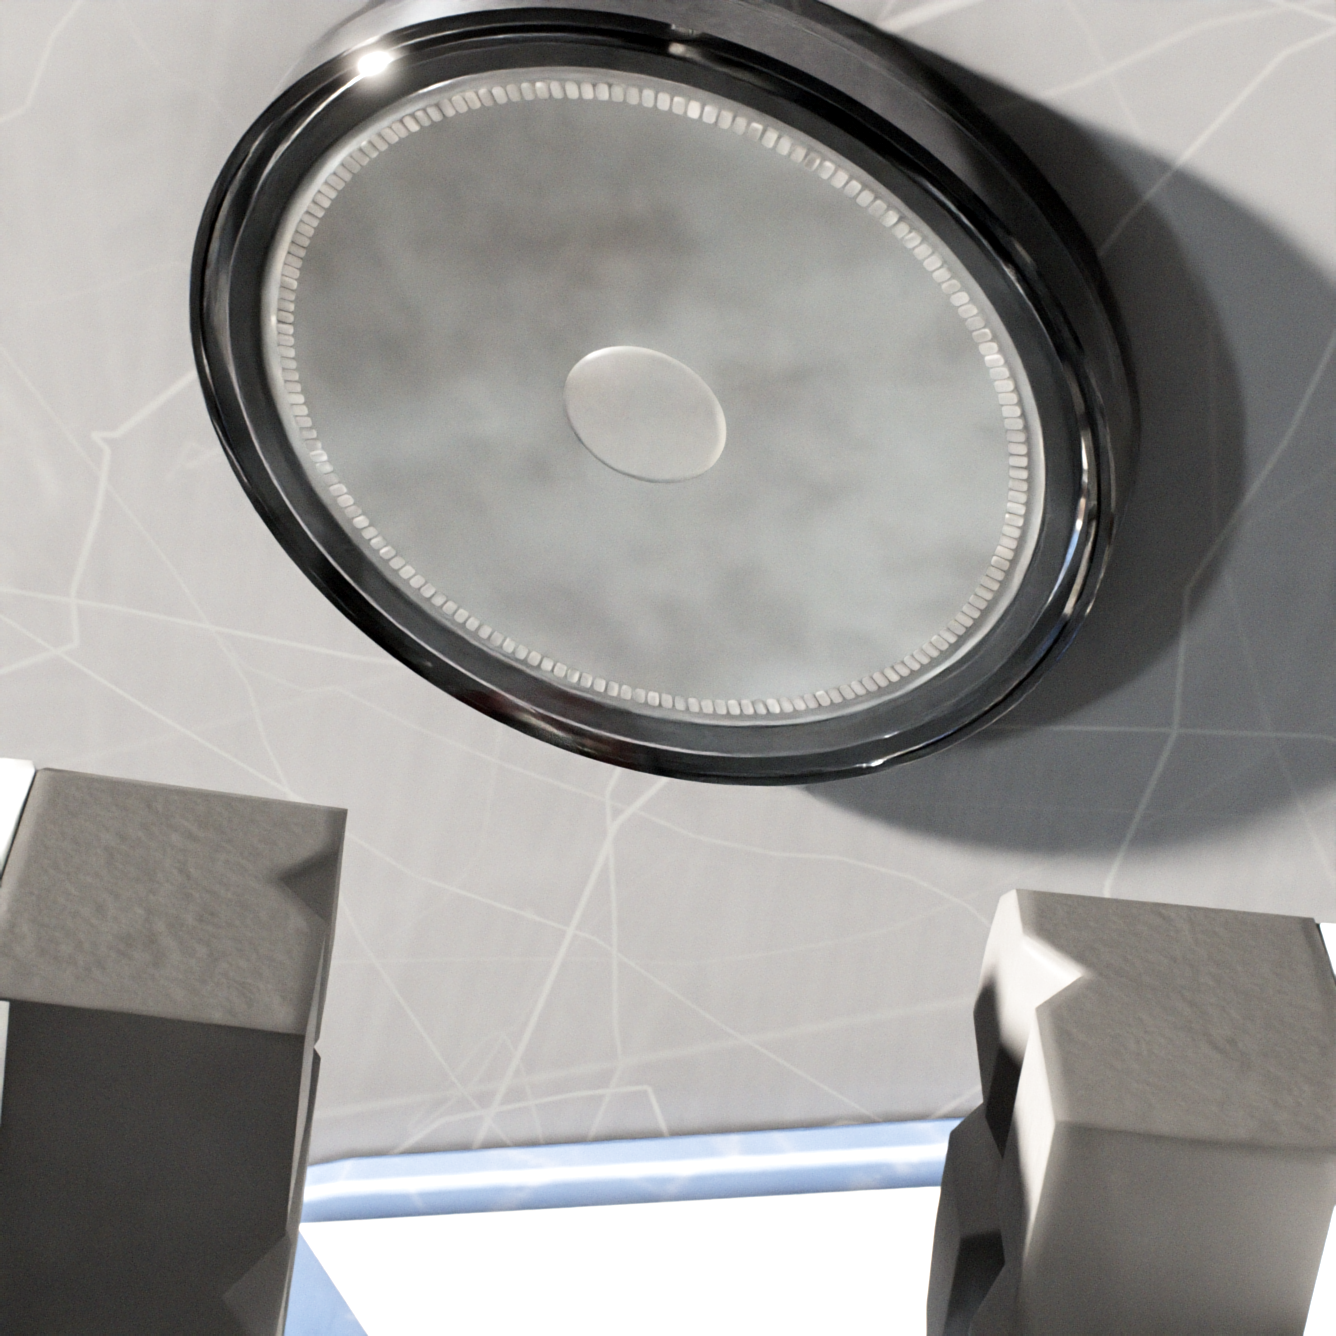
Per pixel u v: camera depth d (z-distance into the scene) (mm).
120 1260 112
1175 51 167
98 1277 112
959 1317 125
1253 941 121
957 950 207
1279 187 170
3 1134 110
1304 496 180
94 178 190
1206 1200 111
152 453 201
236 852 118
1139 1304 112
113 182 190
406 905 218
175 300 194
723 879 209
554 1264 229
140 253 193
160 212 190
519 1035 223
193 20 182
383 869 217
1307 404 177
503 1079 226
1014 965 121
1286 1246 111
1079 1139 110
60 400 201
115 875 115
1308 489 180
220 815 120
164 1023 109
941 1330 126
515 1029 223
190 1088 109
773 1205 220
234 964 112
